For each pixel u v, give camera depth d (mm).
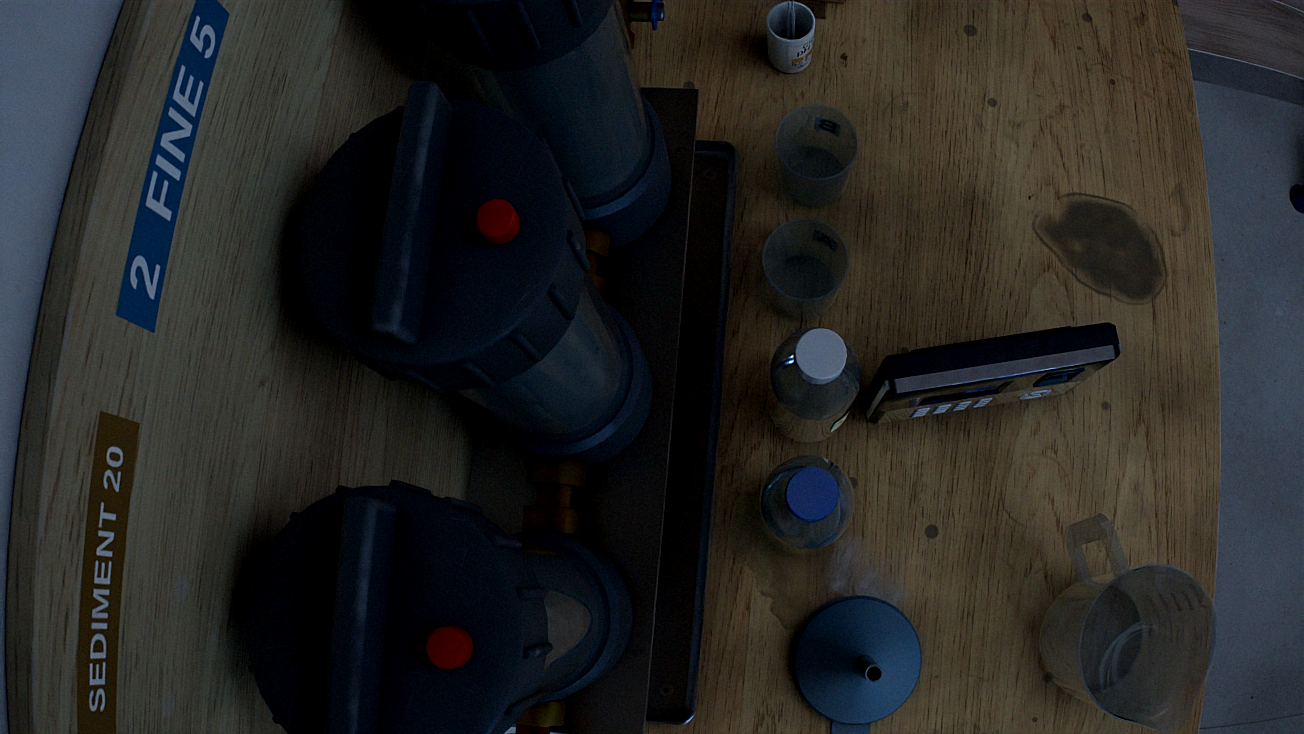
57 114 267
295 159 407
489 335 365
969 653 786
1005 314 839
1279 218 1638
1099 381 819
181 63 310
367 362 379
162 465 323
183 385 335
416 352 365
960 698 780
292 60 393
